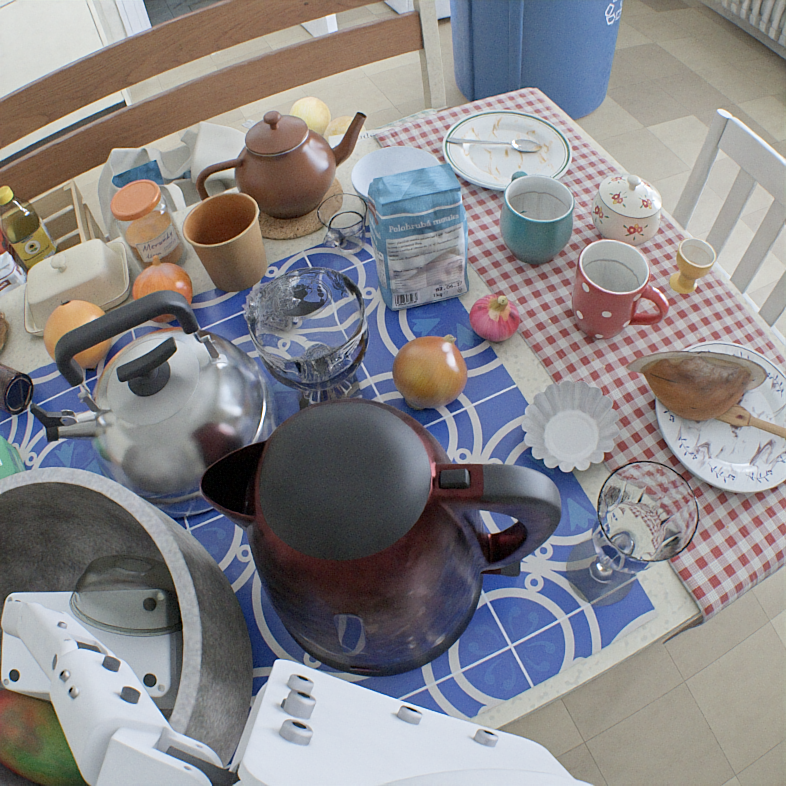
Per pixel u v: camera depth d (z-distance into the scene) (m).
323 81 2.361
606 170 0.890
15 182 1.201
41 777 0.450
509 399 0.716
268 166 0.799
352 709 0.142
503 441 0.691
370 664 0.534
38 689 0.435
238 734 0.486
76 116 2.247
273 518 0.414
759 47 2.396
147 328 0.815
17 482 0.511
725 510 0.624
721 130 0.869
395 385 0.691
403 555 0.408
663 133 2.063
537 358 0.740
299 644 0.590
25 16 1.806
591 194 0.870
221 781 0.100
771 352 0.714
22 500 0.534
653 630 0.573
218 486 0.471
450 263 0.736
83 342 0.544
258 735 0.104
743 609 1.256
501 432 0.696
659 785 1.091
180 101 1.249
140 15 2.505
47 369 0.799
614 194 0.756
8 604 0.184
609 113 2.133
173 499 0.645
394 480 0.412
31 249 1.138
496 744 0.151
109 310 0.841
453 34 2.055
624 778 1.111
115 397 0.630
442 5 2.428
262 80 1.292
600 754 1.145
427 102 1.513
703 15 2.554
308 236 0.871
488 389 0.724
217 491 0.471
